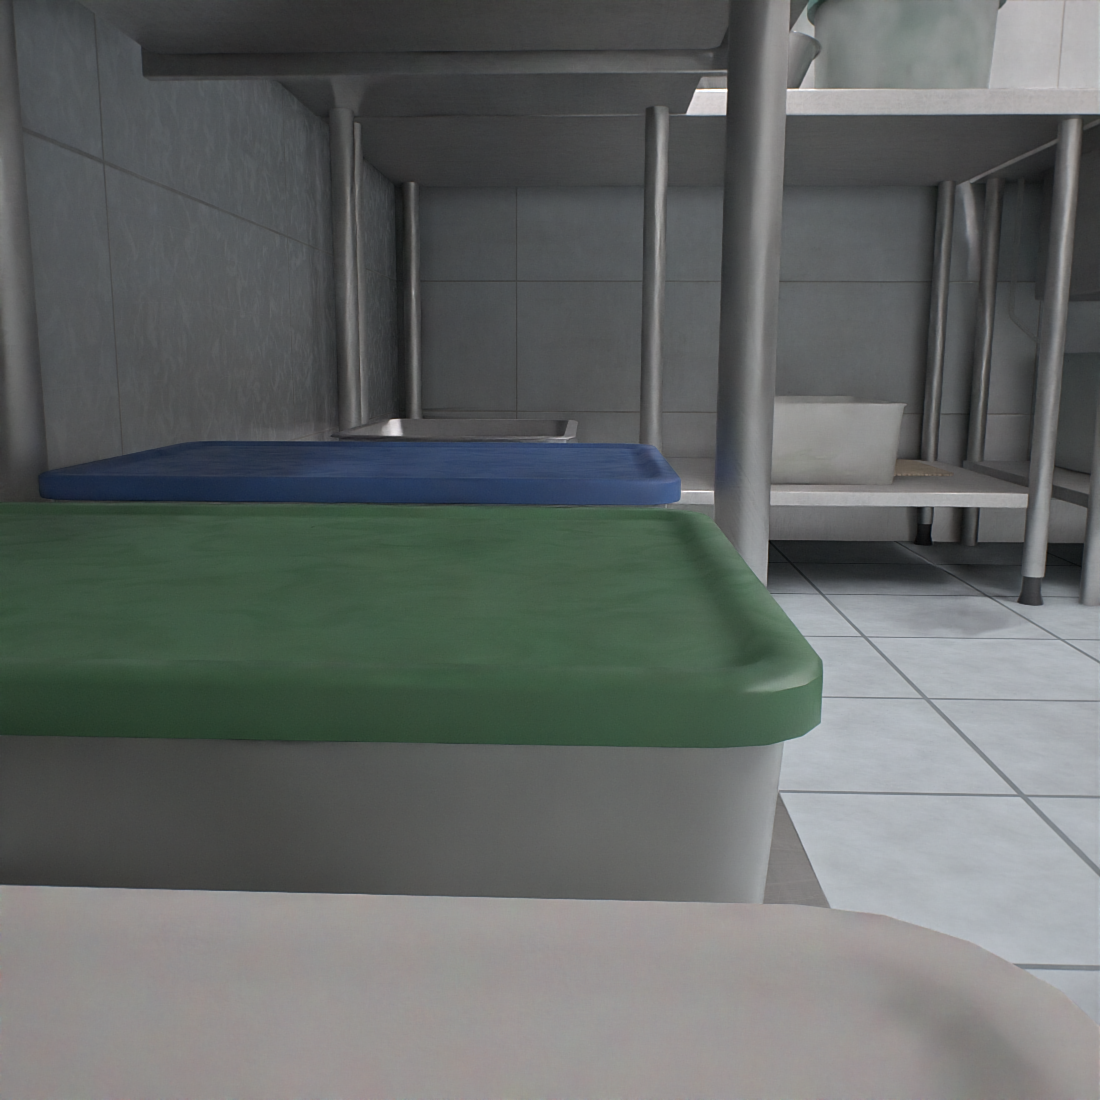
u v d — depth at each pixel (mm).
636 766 593
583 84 1495
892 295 2396
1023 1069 107
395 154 2014
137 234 1034
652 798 550
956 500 1824
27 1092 108
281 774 580
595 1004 123
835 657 1508
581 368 2453
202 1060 113
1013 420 2434
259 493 637
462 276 2427
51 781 569
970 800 1019
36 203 843
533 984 126
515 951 129
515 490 631
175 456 803
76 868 472
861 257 2384
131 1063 112
